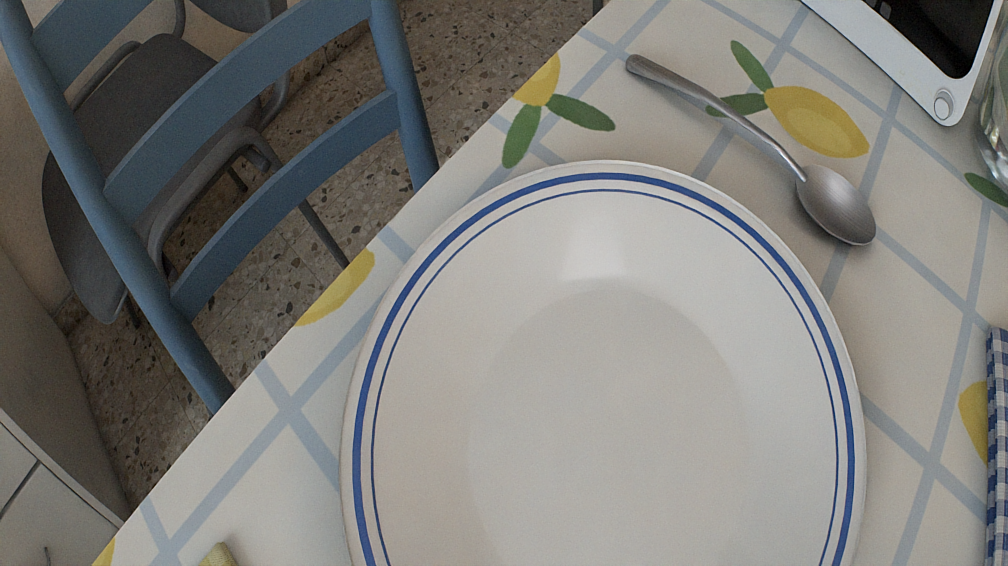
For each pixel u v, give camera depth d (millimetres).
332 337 330
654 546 249
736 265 306
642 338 303
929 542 228
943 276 303
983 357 271
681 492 260
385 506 259
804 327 279
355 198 1434
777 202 346
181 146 500
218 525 277
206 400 603
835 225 330
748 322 293
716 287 306
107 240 457
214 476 291
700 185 328
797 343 278
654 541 250
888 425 264
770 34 429
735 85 401
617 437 278
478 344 308
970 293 294
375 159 1494
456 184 377
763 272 299
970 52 316
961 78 332
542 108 404
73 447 928
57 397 984
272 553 269
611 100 402
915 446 255
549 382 296
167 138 484
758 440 265
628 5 457
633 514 258
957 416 257
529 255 327
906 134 365
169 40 1066
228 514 280
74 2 371
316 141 616
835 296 308
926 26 345
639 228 327
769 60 413
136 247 486
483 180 376
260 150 893
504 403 293
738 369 286
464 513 265
